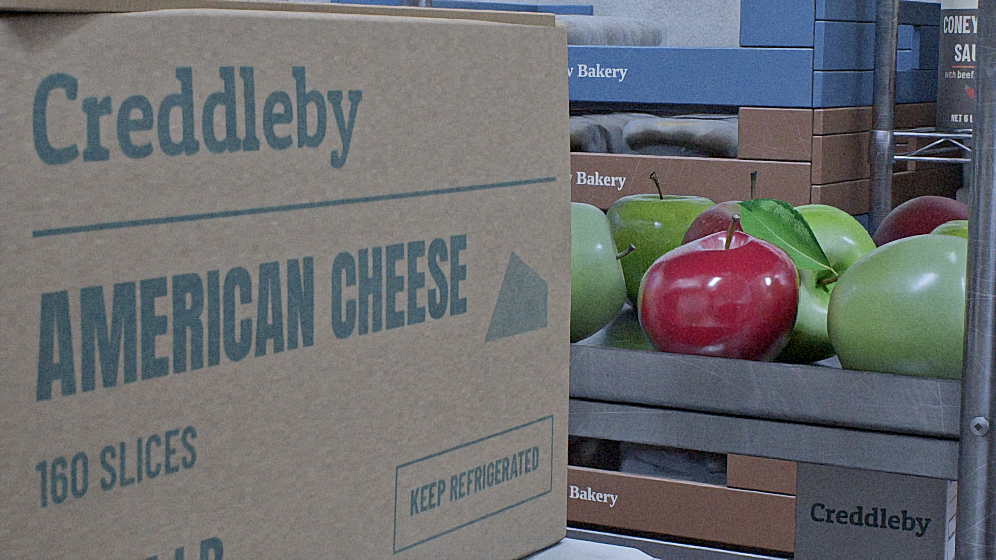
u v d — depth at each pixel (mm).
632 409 934
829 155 2280
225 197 569
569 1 3032
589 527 2463
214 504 574
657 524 2402
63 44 514
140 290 540
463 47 682
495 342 710
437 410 678
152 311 544
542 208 736
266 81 584
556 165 745
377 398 644
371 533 648
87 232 521
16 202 500
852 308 904
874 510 1167
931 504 1155
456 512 696
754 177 1142
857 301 903
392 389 651
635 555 755
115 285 531
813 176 2265
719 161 2319
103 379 529
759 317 935
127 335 536
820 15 2243
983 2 812
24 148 502
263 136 583
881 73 2287
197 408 564
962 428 836
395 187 646
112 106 528
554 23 740
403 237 651
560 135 747
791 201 2281
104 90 526
